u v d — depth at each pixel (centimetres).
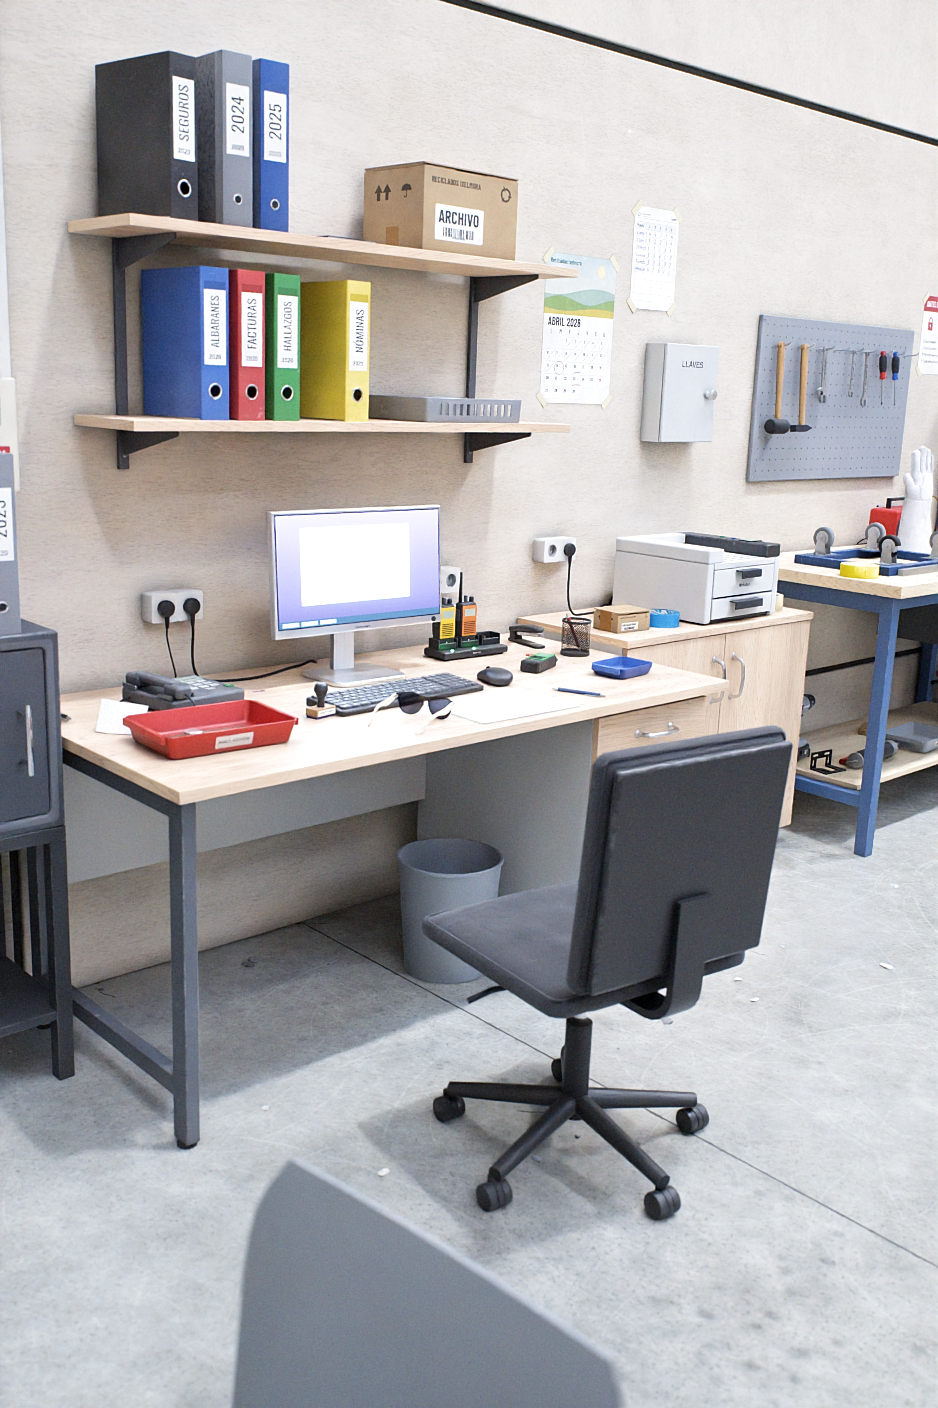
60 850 266.5
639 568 404.8
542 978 228.8
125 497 301.3
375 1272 107.2
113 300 289.9
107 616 304.1
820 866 420.2
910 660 563.4
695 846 221.2
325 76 315.1
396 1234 106.1
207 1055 289.7
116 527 301.3
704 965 239.8
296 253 307.9
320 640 347.2
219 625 325.1
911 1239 235.3
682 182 407.5
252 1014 309.1
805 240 455.7
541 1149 258.9
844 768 452.5
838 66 449.2
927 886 406.4
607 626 376.1
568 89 368.3
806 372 460.8
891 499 501.6
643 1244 231.2
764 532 472.9
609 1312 213.9
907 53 475.1
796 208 448.8
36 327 279.7
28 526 287.1
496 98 351.6
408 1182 246.6
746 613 403.6
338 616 315.8
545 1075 286.7
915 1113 277.0
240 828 325.5
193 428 278.3
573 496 401.9
